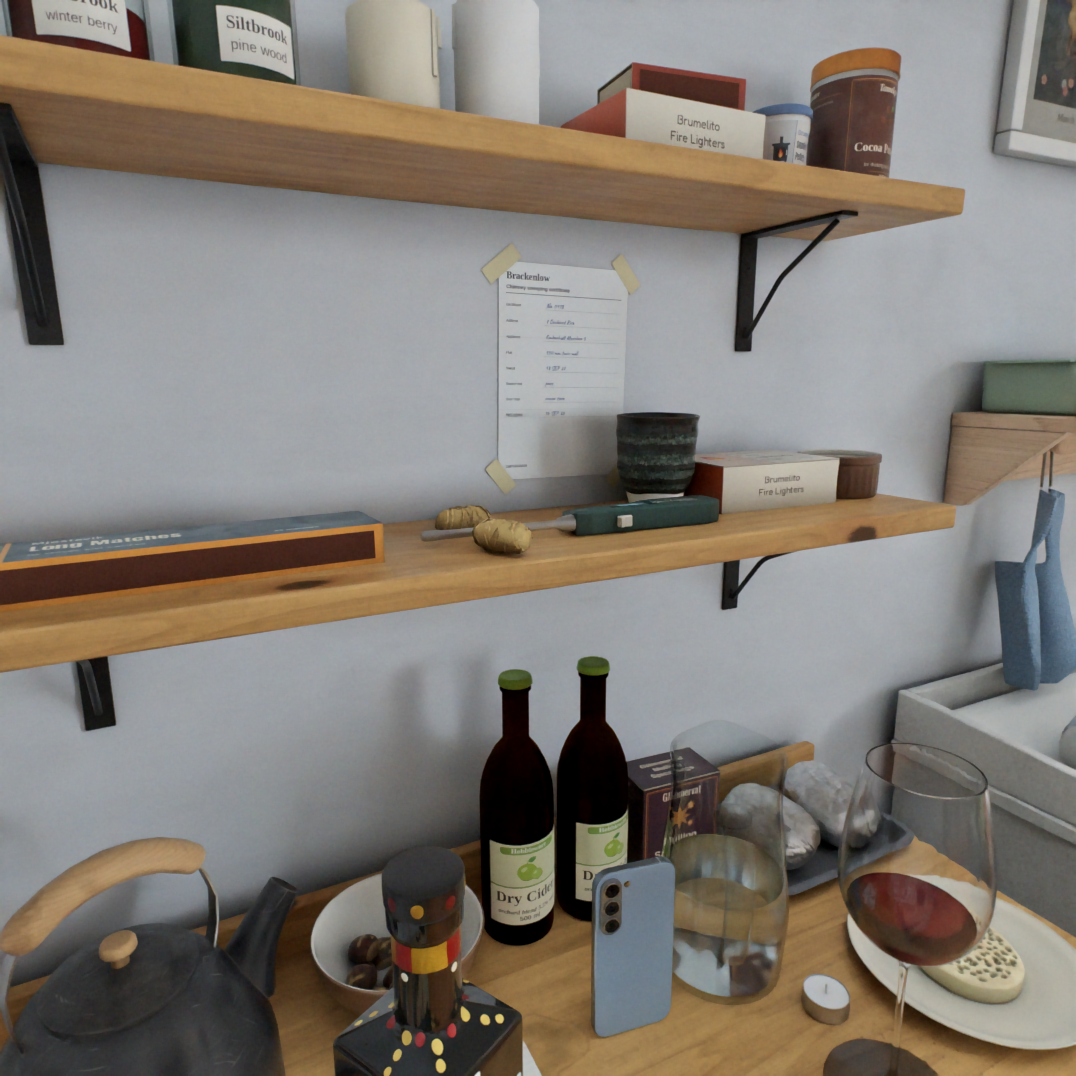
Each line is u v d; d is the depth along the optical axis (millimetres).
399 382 698
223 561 511
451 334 712
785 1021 646
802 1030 637
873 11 867
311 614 498
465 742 803
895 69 741
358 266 662
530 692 829
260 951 593
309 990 681
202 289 611
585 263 762
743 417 894
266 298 633
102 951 519
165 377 611
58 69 411
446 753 795
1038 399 987
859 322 950
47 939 651
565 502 804
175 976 526
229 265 616
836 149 756
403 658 752
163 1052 494
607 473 820
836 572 1018
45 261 558
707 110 643
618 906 603
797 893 794
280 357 647
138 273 589
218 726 682
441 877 349
